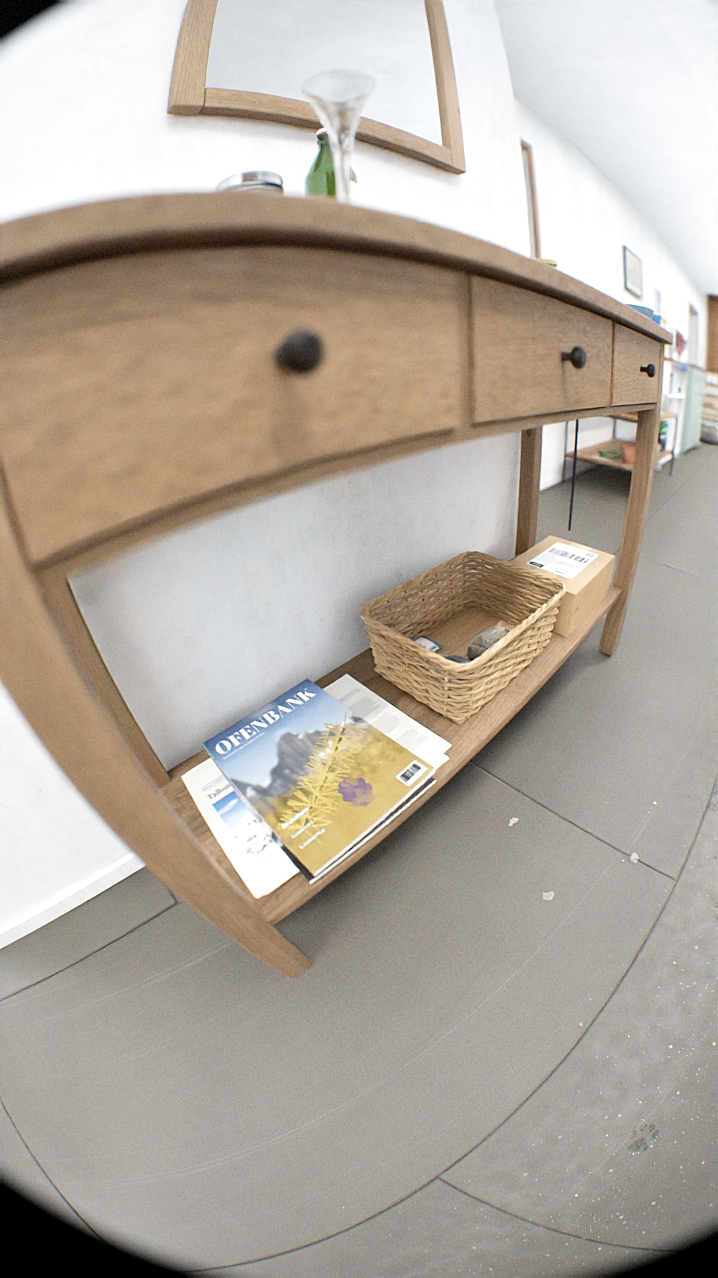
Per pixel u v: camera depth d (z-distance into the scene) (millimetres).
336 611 776
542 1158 192
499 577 832
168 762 610
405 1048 375
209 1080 300
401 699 699
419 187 521
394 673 702
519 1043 365
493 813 712
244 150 319
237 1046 359
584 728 862
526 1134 234
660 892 525
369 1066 350
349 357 226
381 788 526
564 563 861
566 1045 348
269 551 630
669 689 928
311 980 466
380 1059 360
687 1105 196
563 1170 164
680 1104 203
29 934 426
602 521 1865
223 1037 368
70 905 495
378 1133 255
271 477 227
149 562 497
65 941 441
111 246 106
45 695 162
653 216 2208
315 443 234
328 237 169
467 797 747
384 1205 140
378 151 436
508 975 460
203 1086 289
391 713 658
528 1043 362
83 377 132
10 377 107
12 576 137
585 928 504
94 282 115
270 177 263
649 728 835
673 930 462
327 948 513
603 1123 221
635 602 1268
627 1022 355
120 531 175
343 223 167
